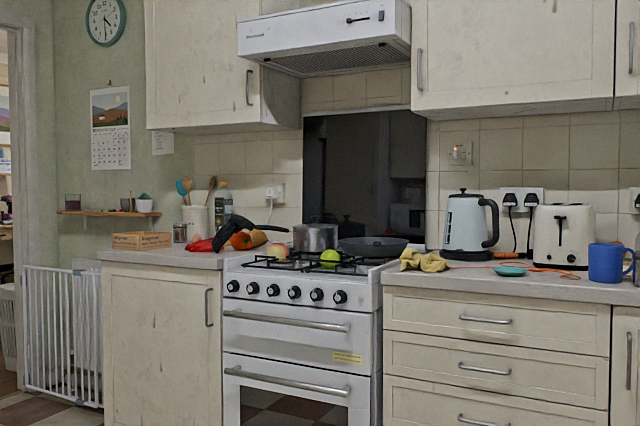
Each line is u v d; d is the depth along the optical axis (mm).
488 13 1682
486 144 2003
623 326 1316
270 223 2459
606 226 1831
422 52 1781
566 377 1383
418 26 1784
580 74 1571
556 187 1898
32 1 2993
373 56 1969
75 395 2788
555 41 1598
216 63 2178
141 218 2841
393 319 1595
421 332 1554
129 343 2108
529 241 1947
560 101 1614
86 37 2977
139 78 2806
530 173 1936
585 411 1363
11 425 2606
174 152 2717
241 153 2518
